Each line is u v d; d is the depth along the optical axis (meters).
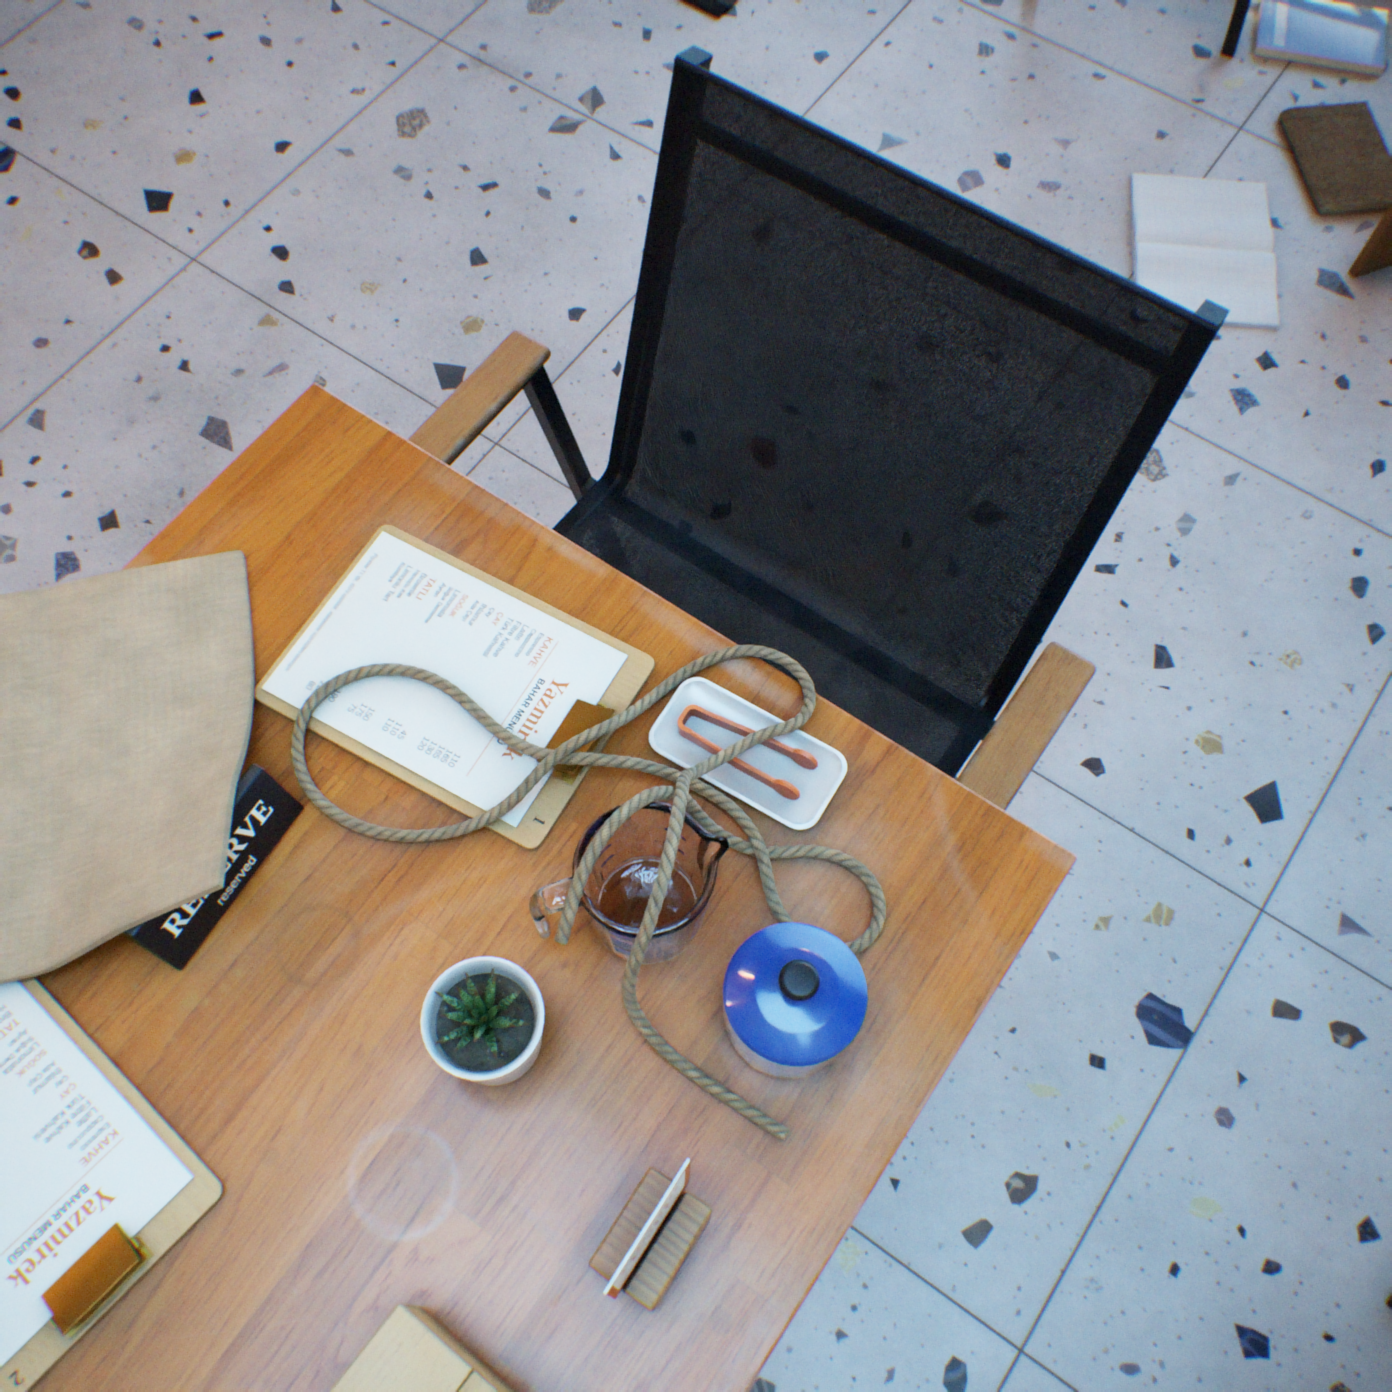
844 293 1.115
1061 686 1.047
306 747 0.925
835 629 1.334
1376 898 1.652
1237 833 1.687
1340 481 1.910
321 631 0.954
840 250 1.091
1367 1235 1.489
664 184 1.144
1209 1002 1.598
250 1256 0.788
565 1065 0.834
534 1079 0.831
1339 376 1.988
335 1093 0.827
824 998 0.786
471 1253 0.789
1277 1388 1.425
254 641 0.959
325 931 0.870
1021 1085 1.557
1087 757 1.731
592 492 1.390
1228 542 1.867
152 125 2.203
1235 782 1.716
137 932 0.824
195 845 0.837
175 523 1.001
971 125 2.204
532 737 0.920
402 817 0.903
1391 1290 1.466
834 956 0.800
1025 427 1.092
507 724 0.924
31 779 0.910
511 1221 0.796
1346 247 2.094
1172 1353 1.439
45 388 1.978
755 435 1.268
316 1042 0.840
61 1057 0.829
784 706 0.938
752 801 0.895
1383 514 1.887
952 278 1.048
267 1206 0.800
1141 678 1.779
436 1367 0.703
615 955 0.864
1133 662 1.789
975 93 2.235
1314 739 1.742
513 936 0.869
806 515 1.295
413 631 0.954
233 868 0.869
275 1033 0.843
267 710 0.937
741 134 1.073
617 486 1.395
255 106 2.222
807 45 2.283
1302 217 2.120
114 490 1.903
